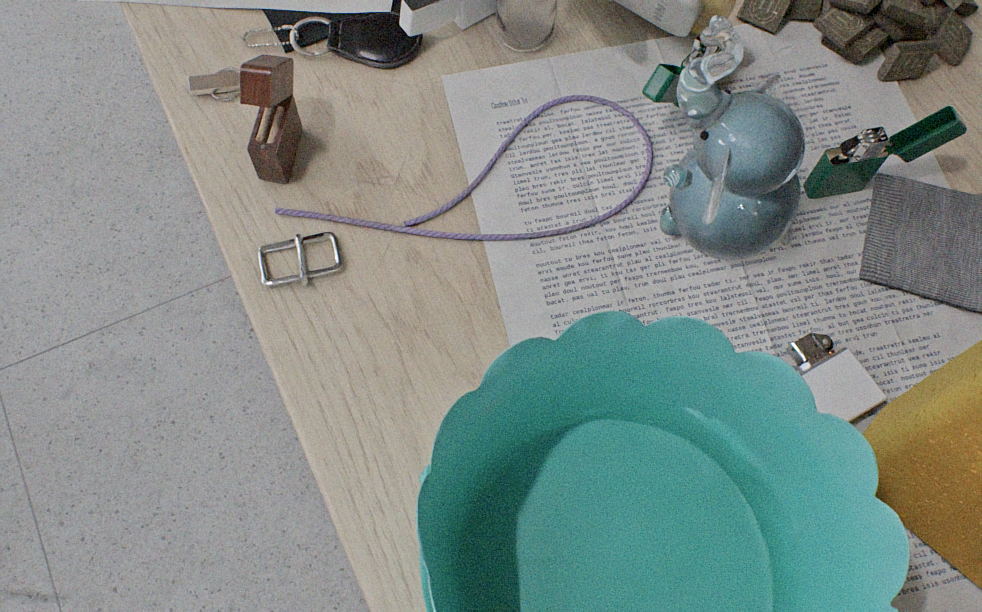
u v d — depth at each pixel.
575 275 0.526
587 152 0.562
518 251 0.532
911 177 0.560
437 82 0.583
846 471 0.376
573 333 0.388
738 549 0.460
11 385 1.347
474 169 0.555
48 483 1.288
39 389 1.345
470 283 0.524
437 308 0.517
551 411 0.460
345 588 1.238
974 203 0.544
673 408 0.458
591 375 0.434
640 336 0.398
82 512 1.272
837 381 0.489
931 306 0.524
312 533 1.267
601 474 0.474
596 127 0.570
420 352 0.505
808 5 0.598
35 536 1.257
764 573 0.456
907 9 0.569
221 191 0.545
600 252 0.533
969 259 0.526
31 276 1.422
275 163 0.526
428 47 0.594
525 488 0.471
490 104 0.576
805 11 0.601
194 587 1.234
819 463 0.393
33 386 1.347
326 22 0.591
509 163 0.557
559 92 0.581
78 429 1.321
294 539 1.263
